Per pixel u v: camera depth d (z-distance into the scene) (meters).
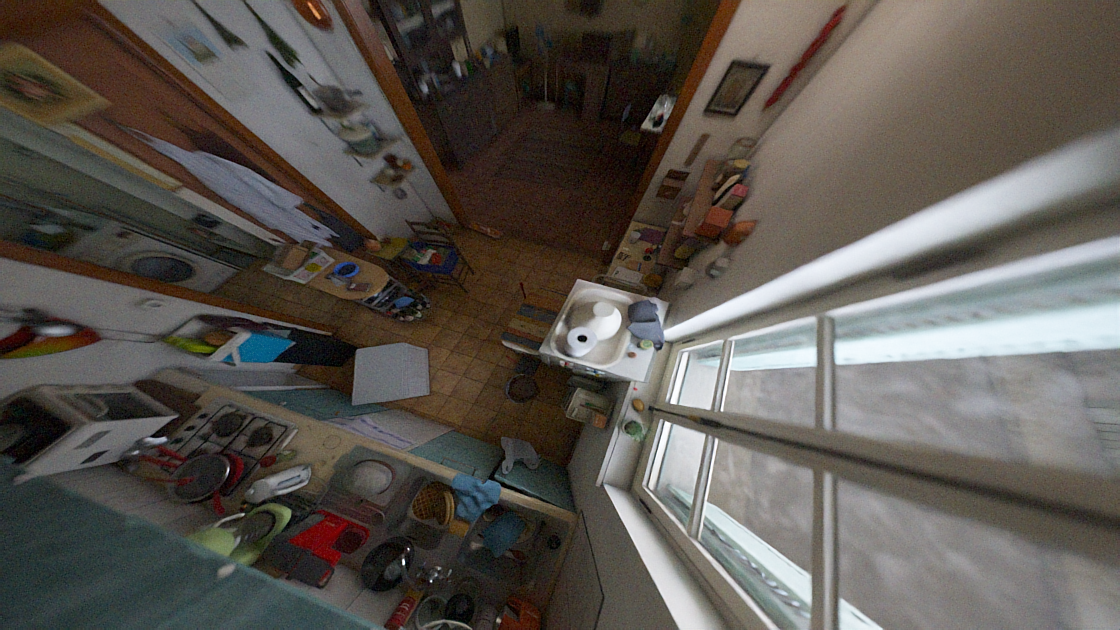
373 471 1.226
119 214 2.227
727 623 0.515
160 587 0.634
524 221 3.187
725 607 0.529
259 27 1.288
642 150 3.894
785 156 0.930
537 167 3.654
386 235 2.346
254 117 1.407
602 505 1.033
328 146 1.775
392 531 1.189
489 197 3.368
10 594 0.545
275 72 1.403
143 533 0.746
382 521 1.157
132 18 1.004
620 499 1.011
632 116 4.042
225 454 1.252
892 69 0.614
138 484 1.201
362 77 1.596
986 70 0.410
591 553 0.916
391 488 1.246
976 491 0.302
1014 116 0.348
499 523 1.262
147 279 1.321
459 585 1.037
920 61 0.545
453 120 3.049
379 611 0.975
